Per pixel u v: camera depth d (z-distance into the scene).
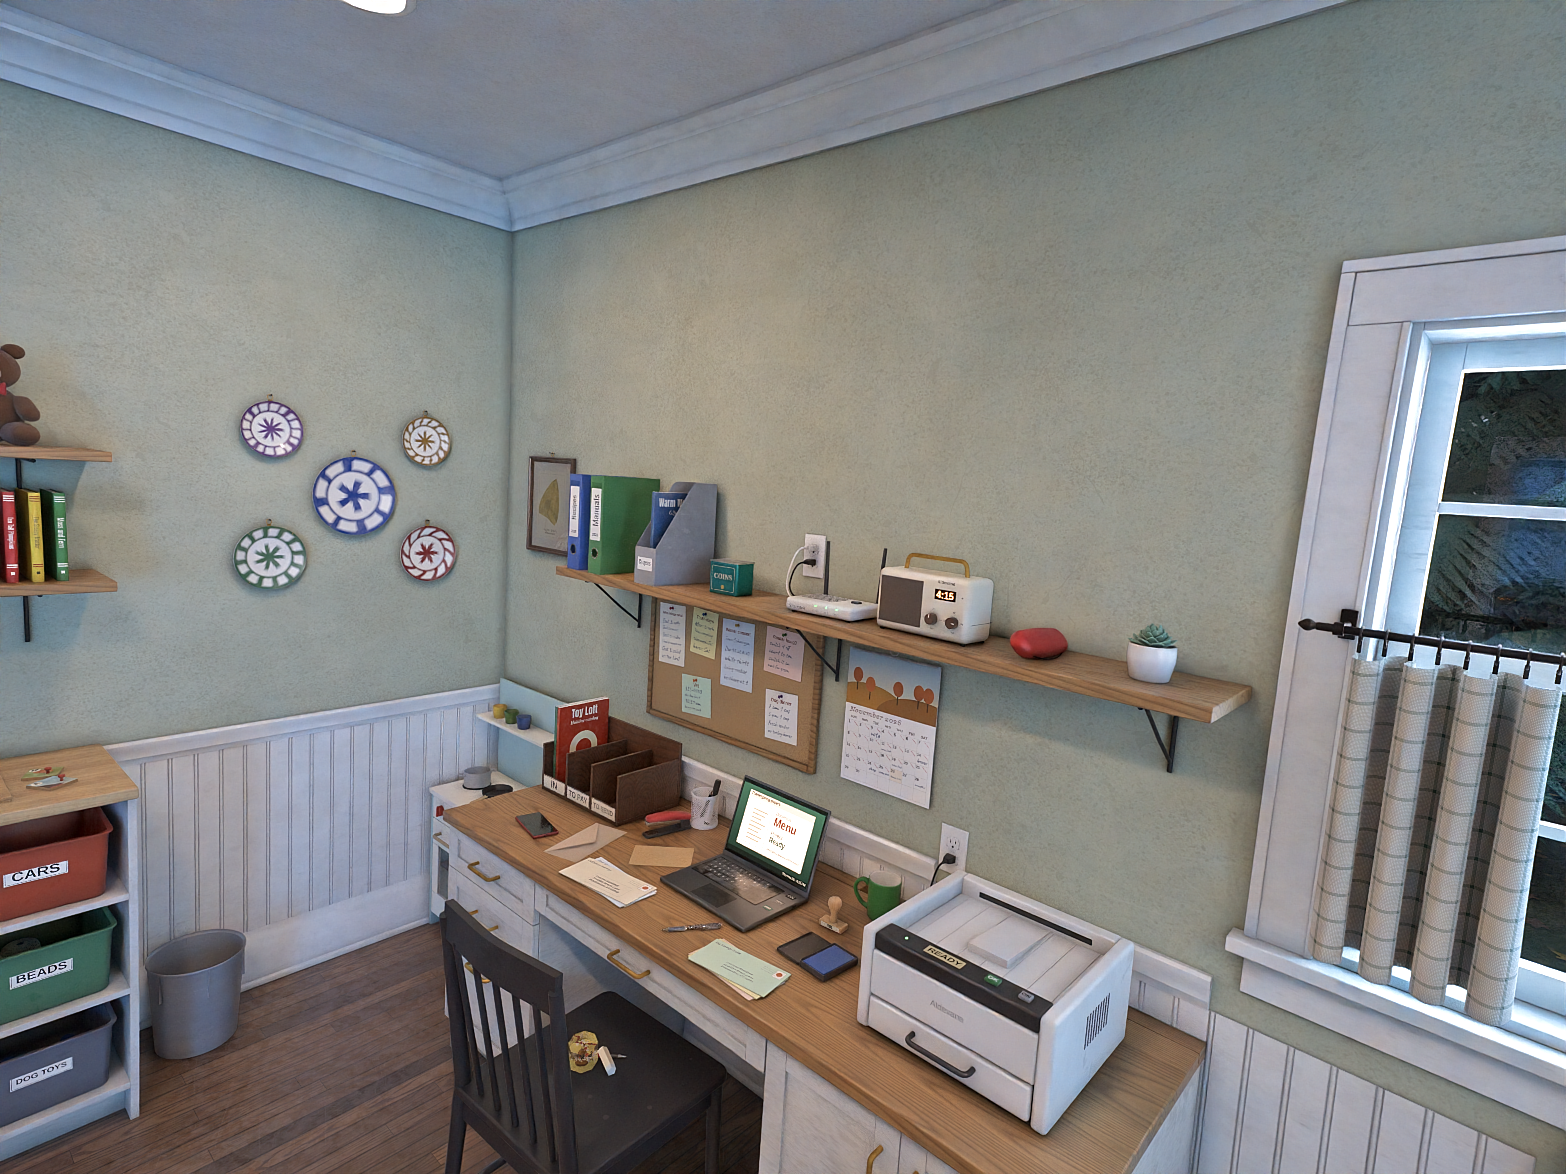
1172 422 1.625
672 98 2.223
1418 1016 1.385
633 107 2.296
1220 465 1.573
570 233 2.898
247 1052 2.520
